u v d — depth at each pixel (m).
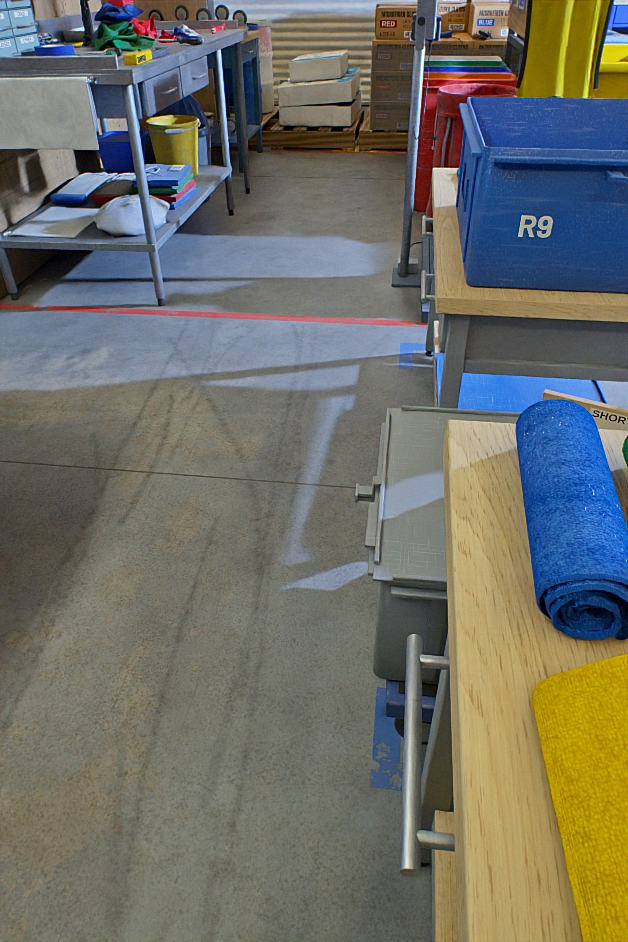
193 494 1.752
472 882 0.286
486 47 4.444
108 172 3.373
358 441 1.934
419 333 2.489
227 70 4.778
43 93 2.184
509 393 1.827
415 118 2.507
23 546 1.603
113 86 2.281
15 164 2.814
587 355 1.306
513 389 1.845
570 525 0.397
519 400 1.795
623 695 0.313
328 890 0.996
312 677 1.298
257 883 1.005
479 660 0.378
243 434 1.972
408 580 0.926
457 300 1.232
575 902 0.271
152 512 1.697
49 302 2.774
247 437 1.959
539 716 0.332
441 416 1.263
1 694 1.275
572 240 1.184
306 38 6.217
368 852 1.039
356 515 1.677
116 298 2.795
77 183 3.112
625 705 0.309
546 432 0.478
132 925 0.962
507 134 1.581
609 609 0.365
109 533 1.636
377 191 4.047
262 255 3.180
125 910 0.978
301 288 2.849
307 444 1.926
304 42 6.248
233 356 2.364
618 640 0.387
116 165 3.341
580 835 0.280
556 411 0.494
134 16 3.046
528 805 0.312
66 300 2.787
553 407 0.499
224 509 1.702
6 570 1.540
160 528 1.648
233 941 0.944
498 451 0.538
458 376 1.351
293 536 1.619
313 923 0.961
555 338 1.293
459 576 0.430
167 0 4.349
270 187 4.154
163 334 2.514
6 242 2.631
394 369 2.272
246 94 4.879
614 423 1.011
